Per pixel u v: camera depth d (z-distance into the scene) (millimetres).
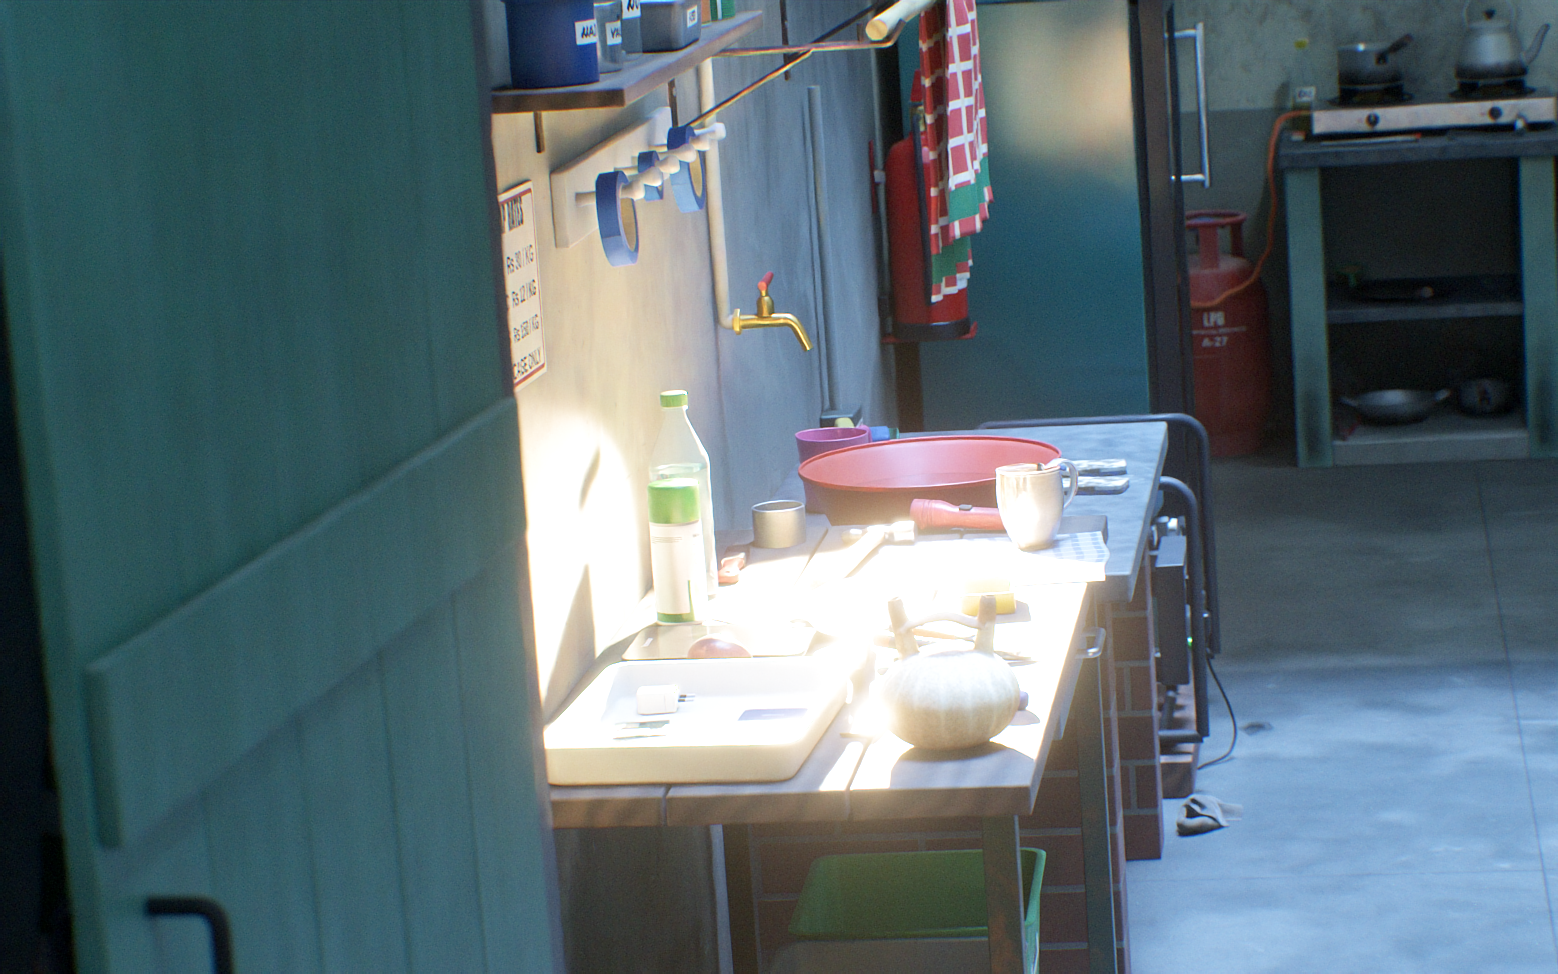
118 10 2158
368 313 2564
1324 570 8672
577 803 4113
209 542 2271
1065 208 7720
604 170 4844
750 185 6106
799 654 4614
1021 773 4089
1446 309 9727
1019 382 7800
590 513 4760
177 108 2240
